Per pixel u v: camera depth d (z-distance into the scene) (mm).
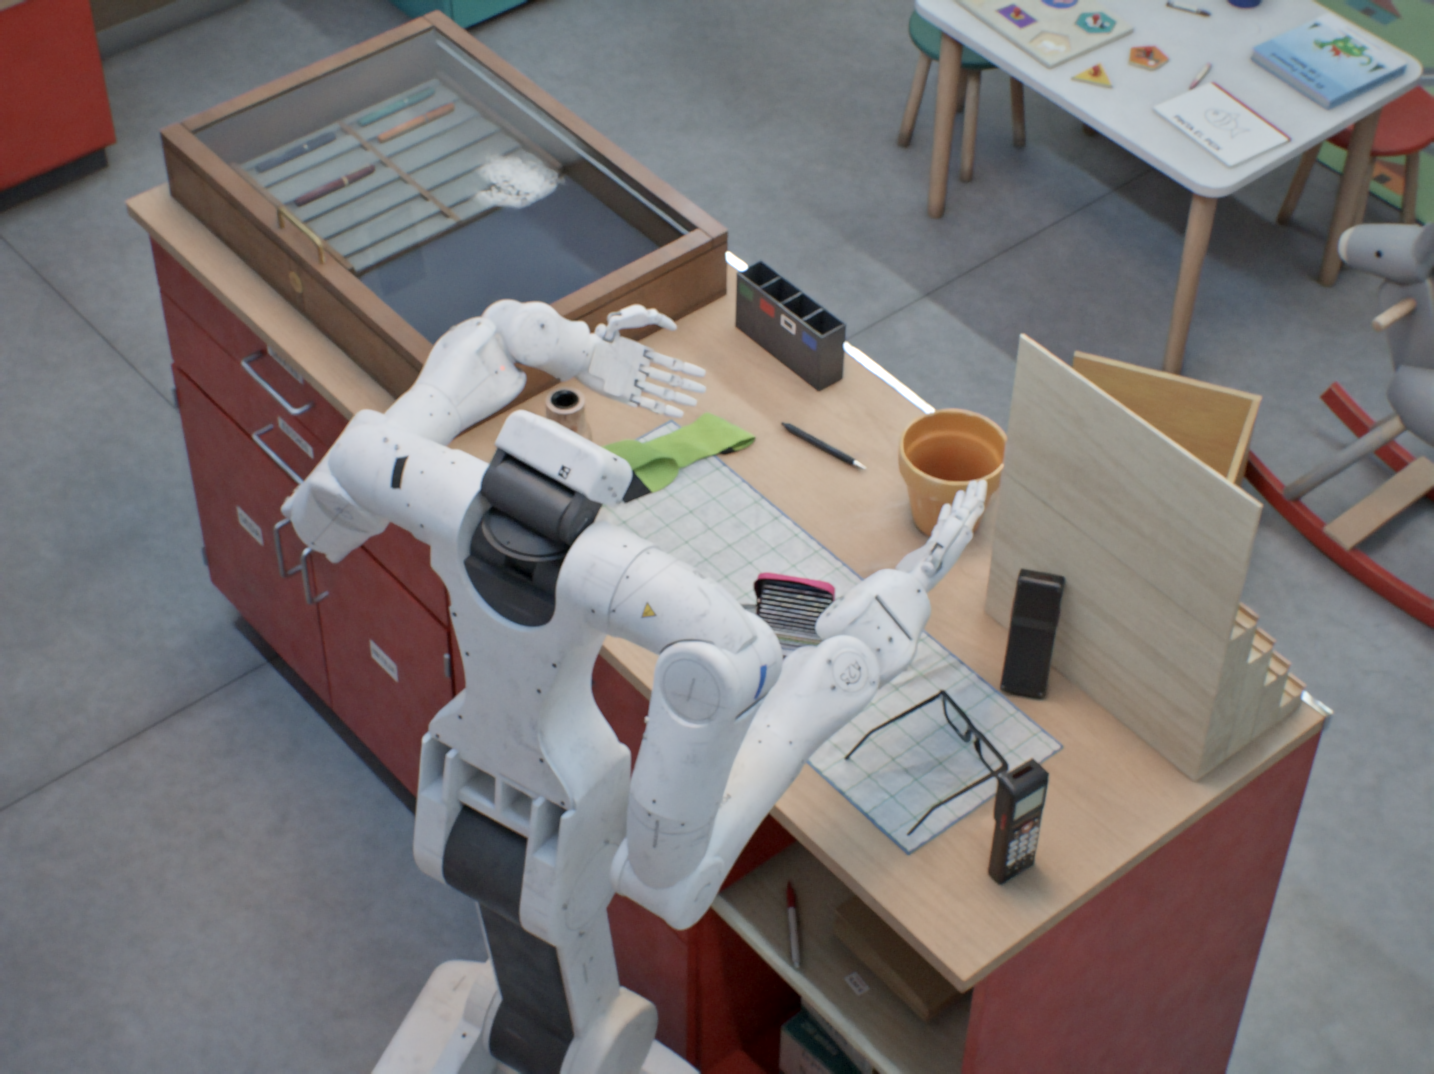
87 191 5277
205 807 4137
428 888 4027
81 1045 3816
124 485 4663
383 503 2609
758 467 3387
